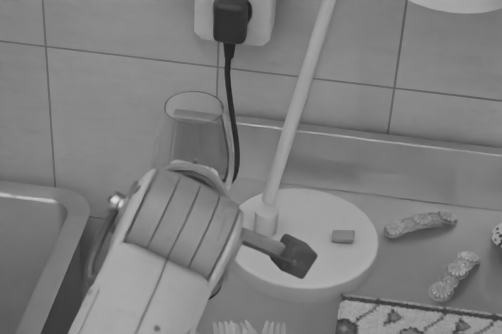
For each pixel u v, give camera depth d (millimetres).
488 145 1370
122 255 777
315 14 1301
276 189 1276
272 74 1355
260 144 1390
